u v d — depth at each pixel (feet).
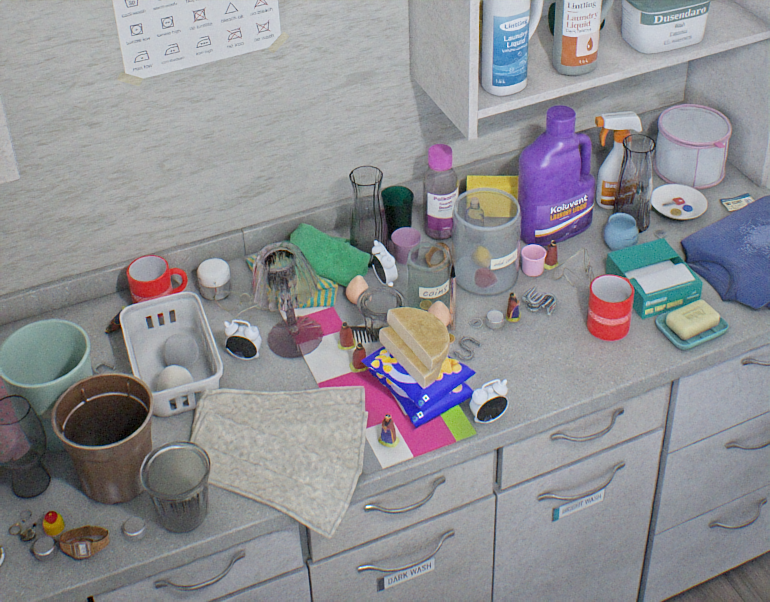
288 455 6.155
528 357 6.815
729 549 8.185
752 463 7.739
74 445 5.684
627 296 6.947
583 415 6.683
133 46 6.756
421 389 6.258
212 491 6.040
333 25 7.251
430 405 6.212
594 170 8.419
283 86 7.309
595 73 7.205
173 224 7.455
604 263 7.522
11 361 6.331
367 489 6.089
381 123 7.760
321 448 6.250
